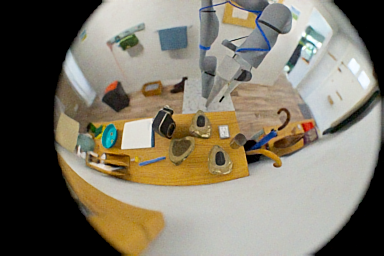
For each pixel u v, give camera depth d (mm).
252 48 175
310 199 50
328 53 841
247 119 1436
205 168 354
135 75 1188
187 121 440
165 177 312
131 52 820
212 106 718
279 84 2057
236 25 857
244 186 218
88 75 562
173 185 303
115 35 443
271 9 100
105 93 784
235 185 250
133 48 785
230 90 330
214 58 479
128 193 124
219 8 633
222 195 176
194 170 345
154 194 170
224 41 197
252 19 753
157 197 152
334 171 62
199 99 735
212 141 411
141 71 1173
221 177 344
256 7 129
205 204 132
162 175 313
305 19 511
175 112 1347
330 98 1118
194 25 805
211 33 322
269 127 860
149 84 1421
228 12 679
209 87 642
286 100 1807
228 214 88
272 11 102
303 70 1740
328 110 1263
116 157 286
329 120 1247
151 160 323
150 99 1404
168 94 1490
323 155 173
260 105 1609
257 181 235
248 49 179
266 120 1474
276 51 1207
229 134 422
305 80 1805
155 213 52
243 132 1327
